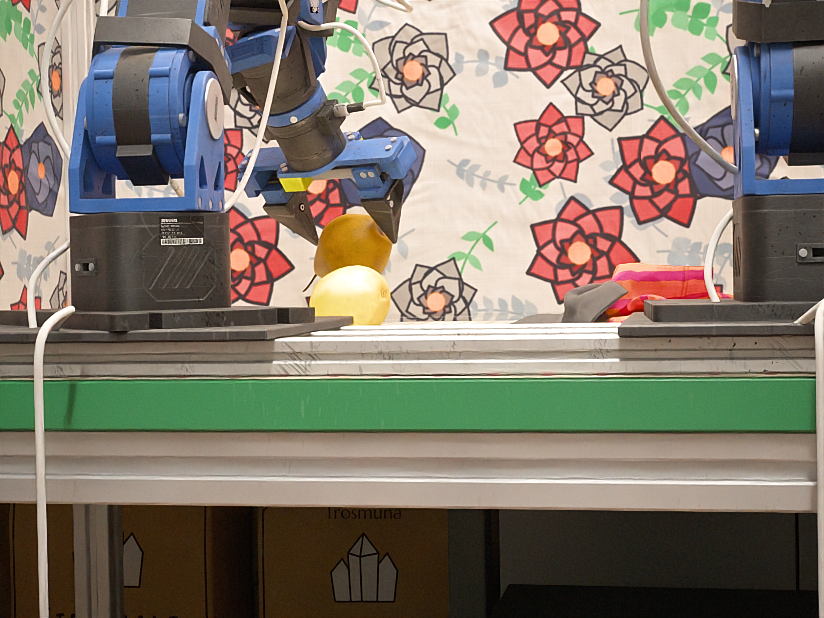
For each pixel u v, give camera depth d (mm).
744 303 770
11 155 1498
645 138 1536
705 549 1625
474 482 770
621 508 757
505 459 768
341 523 1968
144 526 1961
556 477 771
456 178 1573
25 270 1526
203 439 797
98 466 818
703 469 757
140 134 865
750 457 744
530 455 764
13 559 1998
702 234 1528
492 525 2316
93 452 809
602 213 1546
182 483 800
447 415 762
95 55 884
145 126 863
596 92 1544
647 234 1538
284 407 778
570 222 1552
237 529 2048
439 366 774
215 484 796
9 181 1493
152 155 866
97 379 801
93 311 856
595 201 1547
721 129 1521
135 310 845
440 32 1572
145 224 847
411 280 1585
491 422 757
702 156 1525
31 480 816
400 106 1582
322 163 1251
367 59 1588
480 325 925
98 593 1607
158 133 864
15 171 1506
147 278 849
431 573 1950
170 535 1953
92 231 863
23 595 1997
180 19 885
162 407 790
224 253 879
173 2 923
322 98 1233
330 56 1595
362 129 1591
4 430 809
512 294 1566
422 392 764
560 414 751
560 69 1550
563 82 1550
